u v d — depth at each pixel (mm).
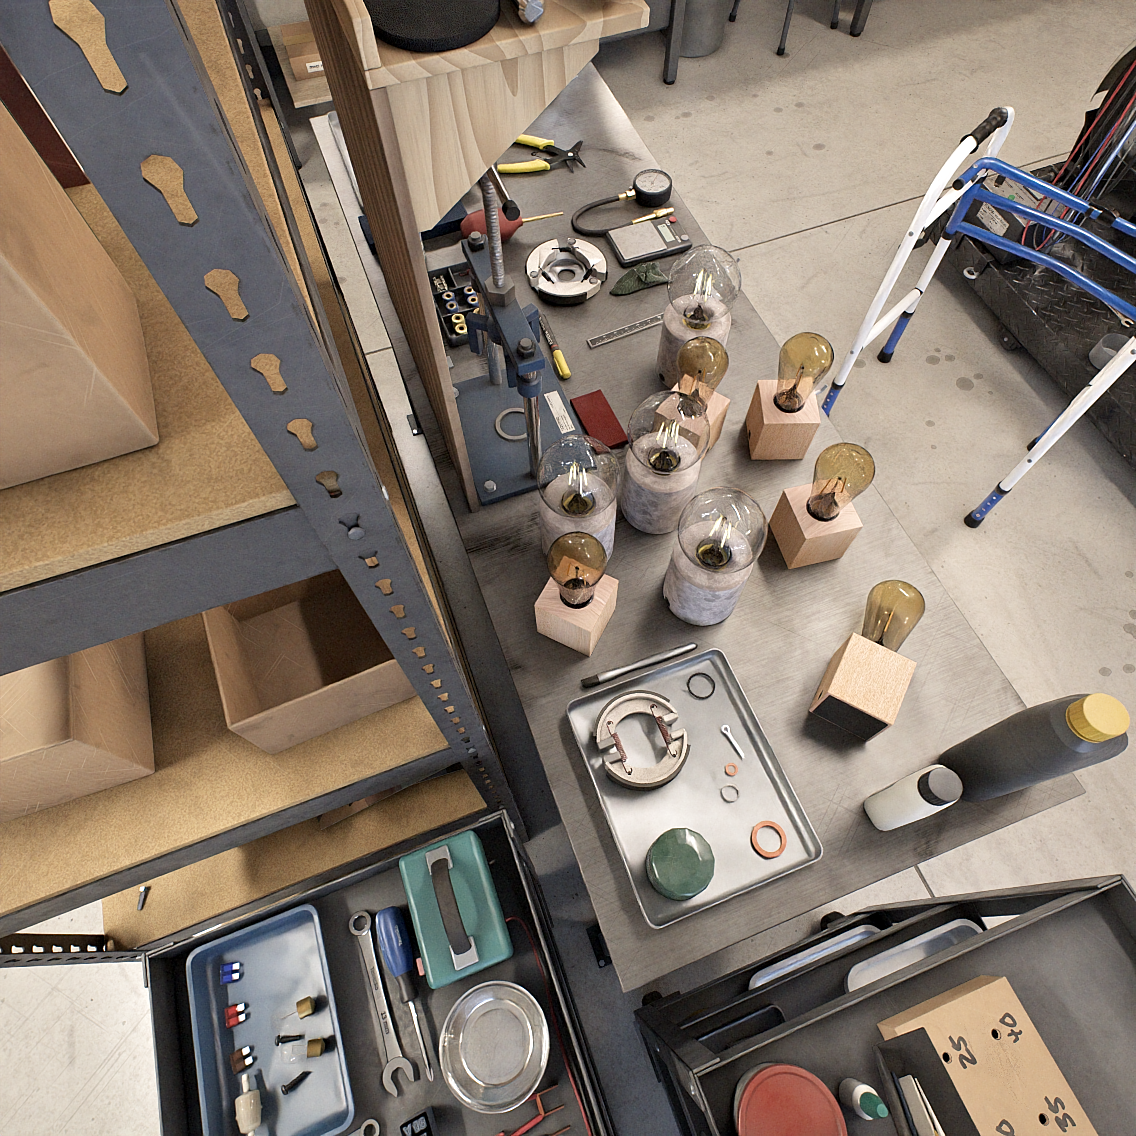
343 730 807
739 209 2523
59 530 344
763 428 964
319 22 713
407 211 586
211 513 348
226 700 713
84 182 451
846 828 806
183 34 199
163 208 221
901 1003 741
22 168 312
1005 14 3016
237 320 262
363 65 490
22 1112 1403
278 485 355
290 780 783
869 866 789
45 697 677
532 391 834
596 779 827
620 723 857
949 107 2757
